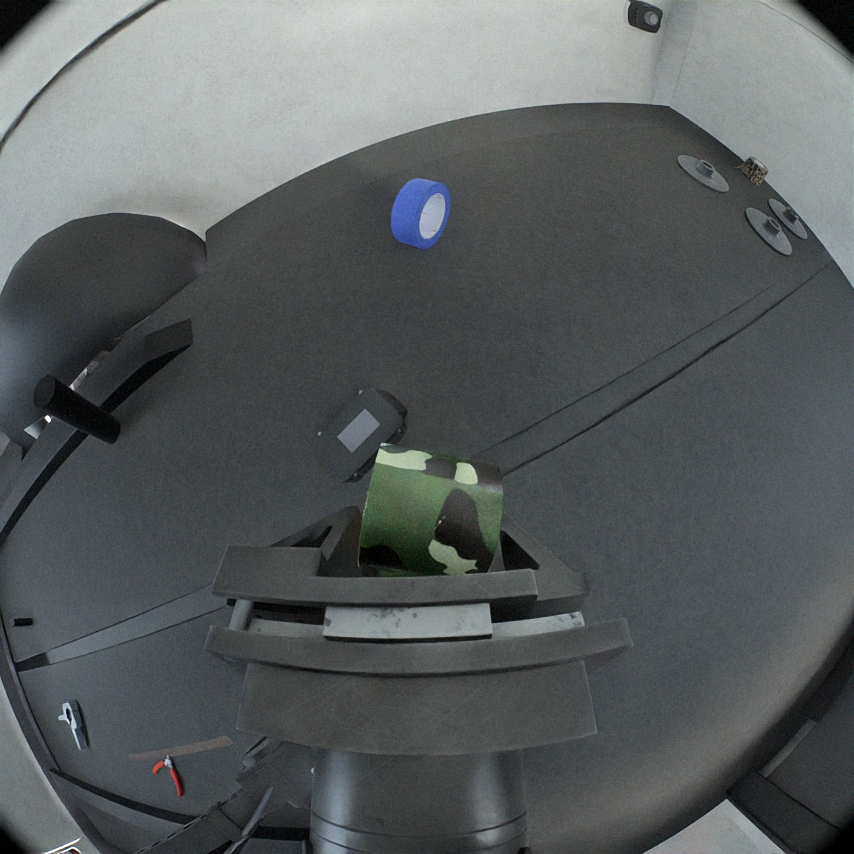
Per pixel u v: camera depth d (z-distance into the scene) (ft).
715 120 1.754
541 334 1.526
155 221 1.979
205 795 1.053
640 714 1.018
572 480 1.345
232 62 1.204
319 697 0.192
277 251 1.907
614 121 2.074
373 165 2.091
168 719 1.223
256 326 1.757
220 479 1.546
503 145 1.977
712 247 1.557
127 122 1.134
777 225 1.433
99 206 1.595
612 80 2.166
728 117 1.563
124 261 1.617
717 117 1.696
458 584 0.249
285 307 1.760
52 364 1.651
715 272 1.507
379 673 0.199
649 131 1.975
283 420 1.578
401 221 1.481
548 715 0.171
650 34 1.381
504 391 1.477
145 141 1.389
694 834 0.651
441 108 2.325
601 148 1.901
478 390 1.493
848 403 1.141
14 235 1.054
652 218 1.656
